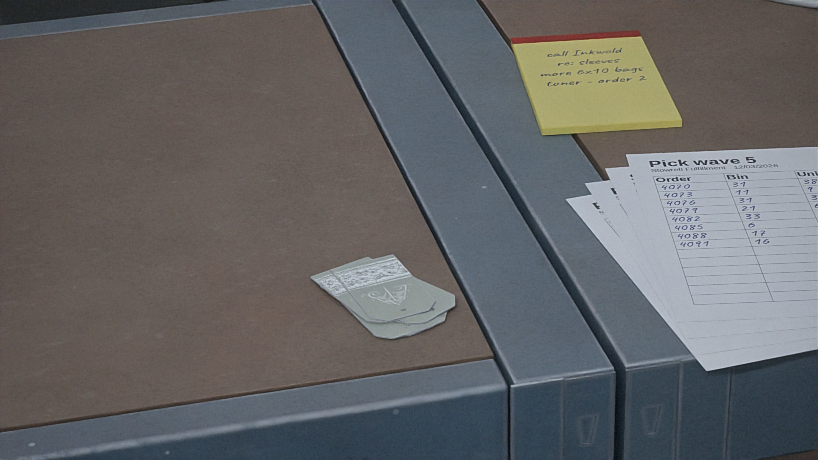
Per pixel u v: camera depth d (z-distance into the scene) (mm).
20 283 1550
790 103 1803
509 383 1426
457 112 1805
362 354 1447
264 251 1585
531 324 1480
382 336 1463
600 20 1982
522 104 1817
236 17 2012
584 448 1451
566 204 1645
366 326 1476
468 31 1968
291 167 1714
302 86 1861
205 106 1827
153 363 1443
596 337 1492
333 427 1390
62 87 1872
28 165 1730
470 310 1498
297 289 1531
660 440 1464
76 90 1865
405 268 1542
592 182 1674
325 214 1637
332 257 1574
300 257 1575
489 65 1895
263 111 1815
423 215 1652
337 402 1395
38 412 1391
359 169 1708
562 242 1588
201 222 1630
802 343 1445
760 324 1467
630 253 1566
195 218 1637
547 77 1848
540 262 1561
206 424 1375
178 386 1416
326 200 1659
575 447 1449
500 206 1644
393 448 1411
